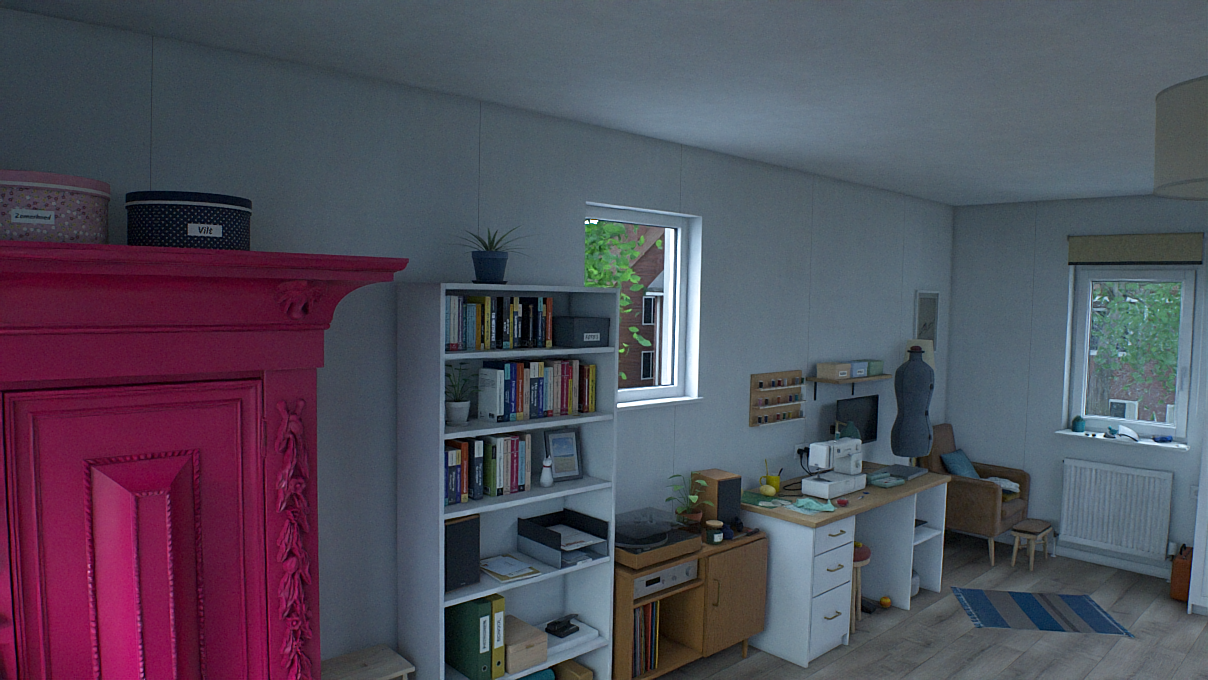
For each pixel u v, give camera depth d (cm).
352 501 283.0
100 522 175.7
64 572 171.7
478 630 286.2
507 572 300.7
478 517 289.4
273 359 198.1
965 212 601.6
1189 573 458.2
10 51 205.4
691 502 383.6
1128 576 508.4
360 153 277.8
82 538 174.0
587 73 269.4
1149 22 199.7
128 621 177.2
